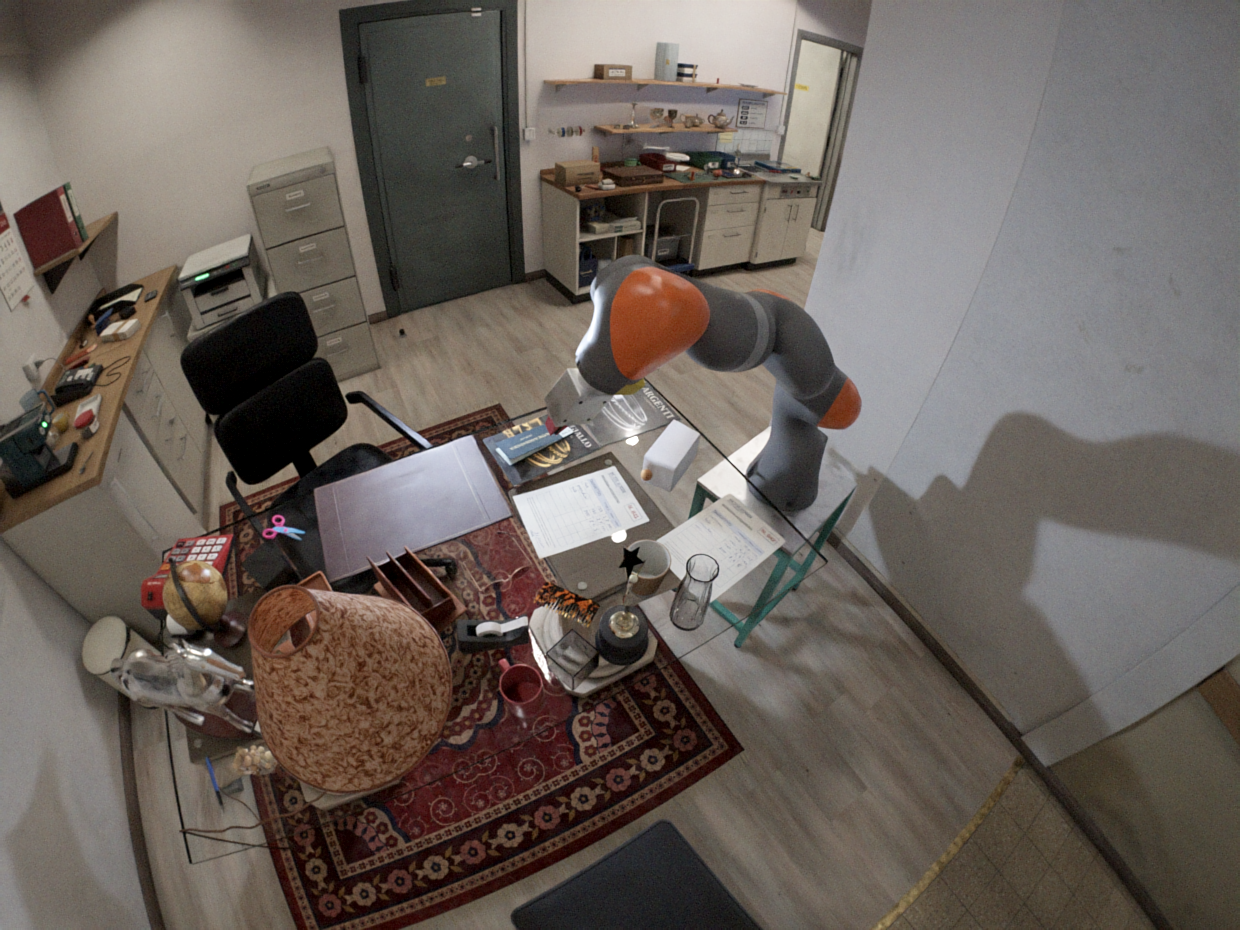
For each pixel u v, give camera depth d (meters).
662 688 1.722
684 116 3.541
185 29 1.506
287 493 1.586
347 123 2.428
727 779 1.490
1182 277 0.677
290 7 1.769
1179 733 0.818
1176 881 0.695
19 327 1.223
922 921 1.059
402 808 1.353
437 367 3.031
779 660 1.807
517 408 2.778
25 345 1.267
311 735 0.548
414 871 1.209
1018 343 1.176
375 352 2.922
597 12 2.655
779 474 1.441
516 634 1.029
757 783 1.476
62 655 1.102
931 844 1.254
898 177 1.311
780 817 1.387
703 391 2.953
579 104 3.097
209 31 1.598
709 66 3.307
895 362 1.607
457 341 3.242
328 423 1.704
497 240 3.519
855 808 1.387
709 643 1.859
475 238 3.417
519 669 0.938
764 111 3.822
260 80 1.964
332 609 0.587
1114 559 1.038
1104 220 0.815
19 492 1.009
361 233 2.946
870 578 2.026
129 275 2.158
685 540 1.270
